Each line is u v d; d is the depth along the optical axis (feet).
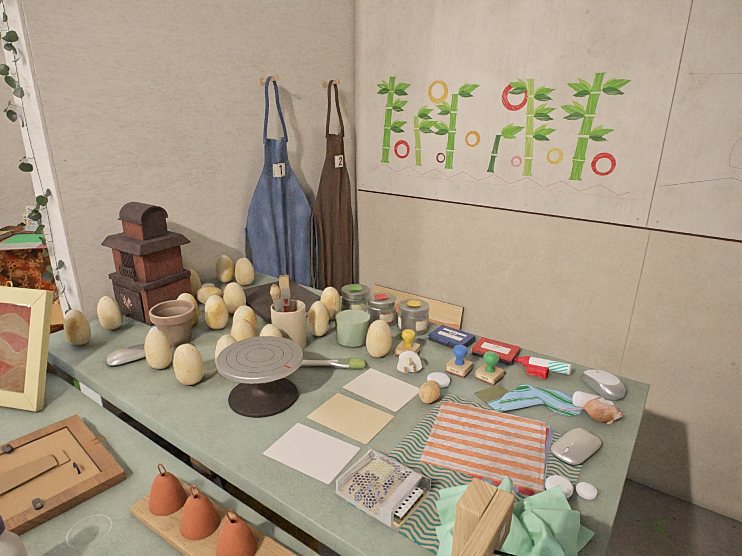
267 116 5.774
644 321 5.860
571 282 6.247
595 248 5.955
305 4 6.127
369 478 2.560
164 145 4.955
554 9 5.449
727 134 4.862
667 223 5.404
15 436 3.218
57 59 3.990
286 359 3.272
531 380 3.668
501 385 3.602
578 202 5.897
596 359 6.340
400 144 7.109
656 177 5.359
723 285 5.274
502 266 6.744
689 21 4.780
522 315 6.777
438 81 6.494
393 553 2.247
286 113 6.259
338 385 3.588
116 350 4.057
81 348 4.082
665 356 5.831
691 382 5.741
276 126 6.165
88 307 4.653
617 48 5.206
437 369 3.813
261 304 4.854
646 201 5.465
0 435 3.224
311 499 2.553
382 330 3.854
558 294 6.392
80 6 4.044
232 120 5.586
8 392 3.487
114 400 3.478
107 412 3.486
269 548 2.374
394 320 4.564
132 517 2.603
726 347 5.423
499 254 6.719
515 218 6.441
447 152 6.712
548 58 5.633
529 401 3.343
